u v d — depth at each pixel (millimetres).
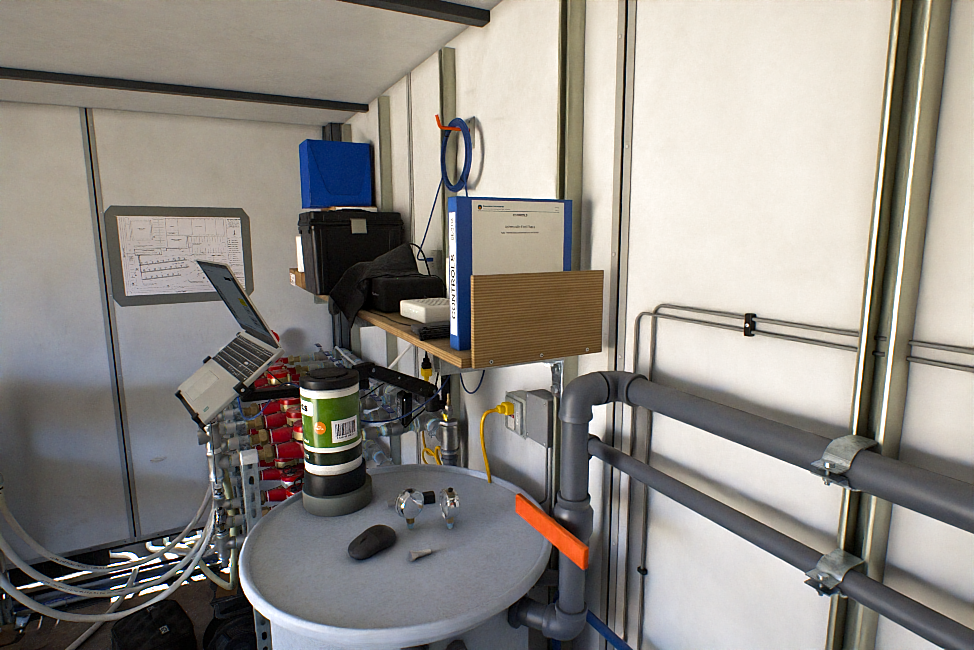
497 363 1007
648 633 1123
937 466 647
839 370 740
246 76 2096
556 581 1196
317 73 2065
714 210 899
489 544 1186
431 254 1937
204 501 2911
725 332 899
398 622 948
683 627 1034
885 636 713
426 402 1763
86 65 1941
